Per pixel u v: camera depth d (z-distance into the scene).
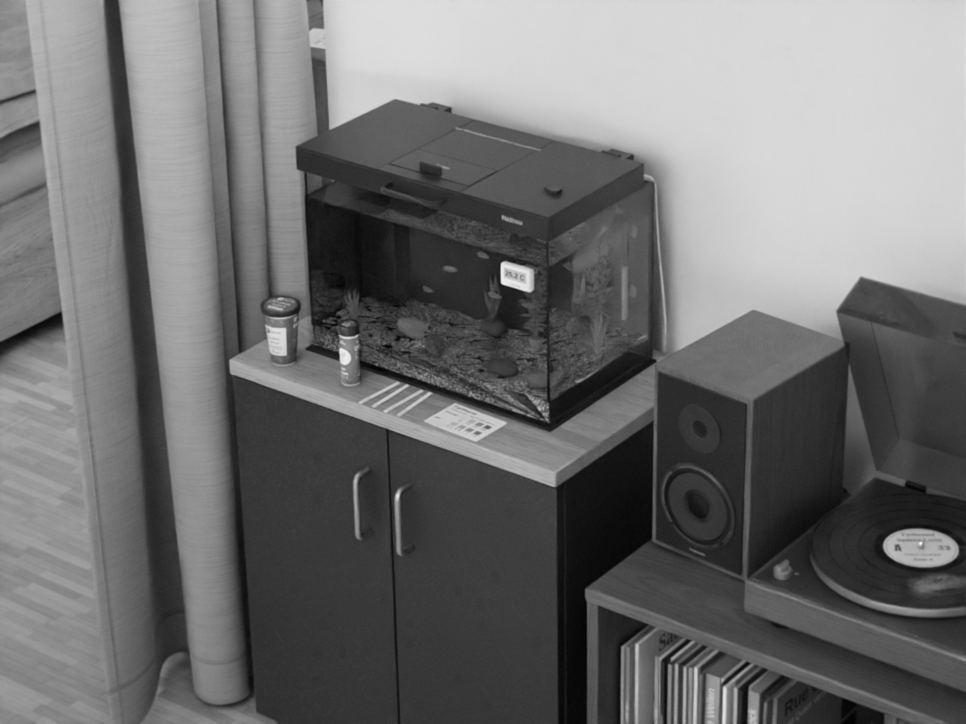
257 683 4.319
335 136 3.946
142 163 4.052
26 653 4.662
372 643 4.101
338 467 3.993
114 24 4.061
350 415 3.926
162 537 4.508
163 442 4.430
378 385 3.959
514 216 3.698
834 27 3.657
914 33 3.581
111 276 4.092
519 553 3.820
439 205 3.756
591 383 3.888
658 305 4.048
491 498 3.813
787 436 3.615
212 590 4.377
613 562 3.910
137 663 4.401
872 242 3.756
